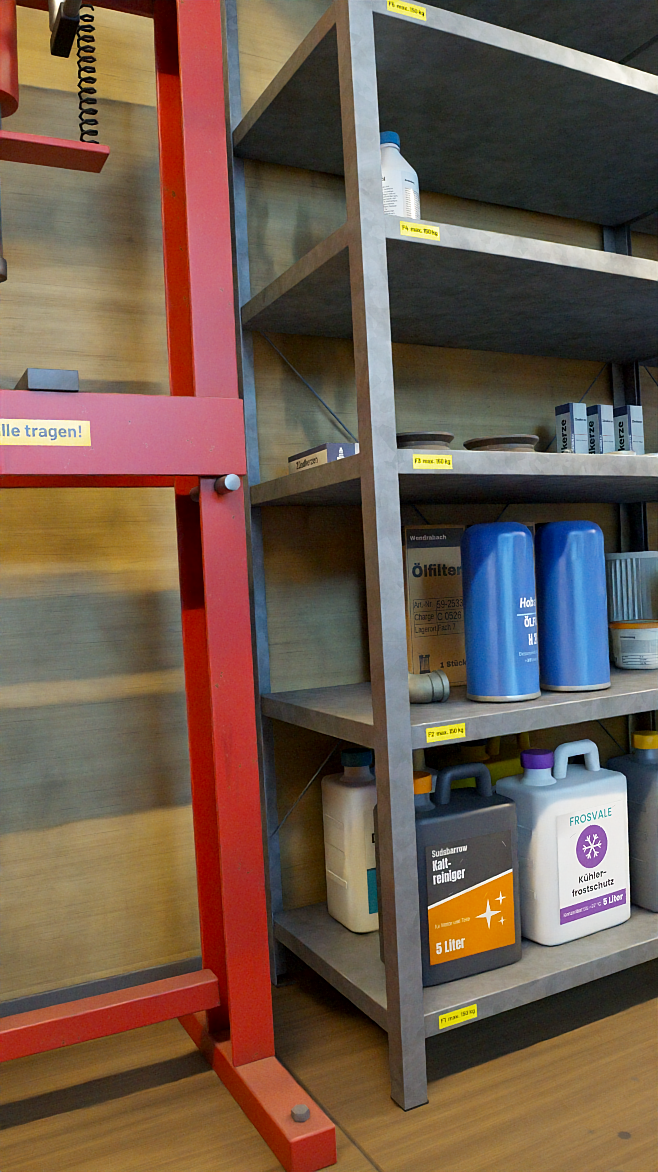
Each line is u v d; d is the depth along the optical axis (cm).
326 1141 100.0
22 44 133.7
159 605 143.5
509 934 124.3
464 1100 112.1
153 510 143.1
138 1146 105.6
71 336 137.3
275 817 150.9
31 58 134.3
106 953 139.0
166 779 143.8
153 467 108.4
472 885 121.8
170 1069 123.1
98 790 138.8
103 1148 105.3
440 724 113.2
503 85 128.6
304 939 138.2
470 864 121.7
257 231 151.6
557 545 131.3
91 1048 129.7
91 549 138.6
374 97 109.0
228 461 112.8
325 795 145.5
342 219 159.1
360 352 109.9
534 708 120.1
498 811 123.6
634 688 132.2
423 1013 111.4
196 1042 128.7
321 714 126.4
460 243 115.2
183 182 122.4
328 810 144.8
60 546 136.4
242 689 114.9
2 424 100.3
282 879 152.9
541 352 174.0
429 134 143.0
